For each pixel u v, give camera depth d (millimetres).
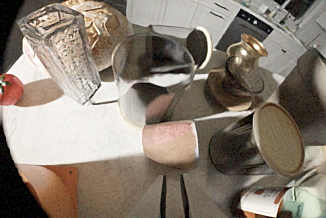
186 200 54
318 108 176
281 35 1567
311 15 1764
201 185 197
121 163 173
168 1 1276
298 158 141
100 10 207
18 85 135
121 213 136
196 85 320
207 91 323
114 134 192
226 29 1559
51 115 163
